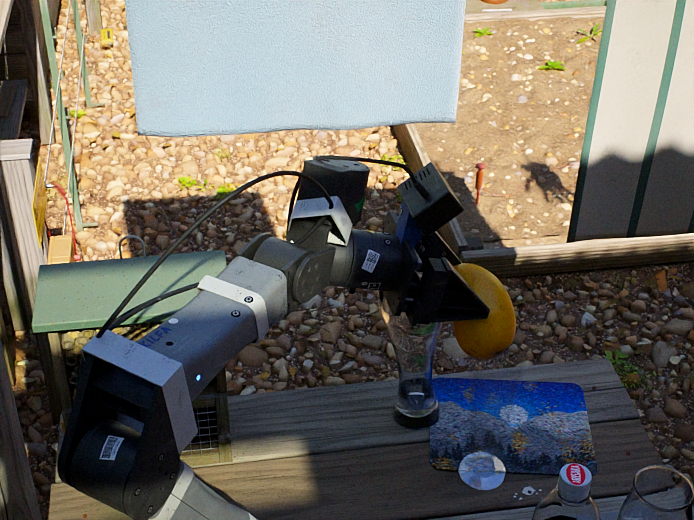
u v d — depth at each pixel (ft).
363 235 3.644
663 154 5.209
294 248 3.351
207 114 4.622
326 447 4.624
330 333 9.191
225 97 4.596
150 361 2.829
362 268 3.607
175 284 4.140
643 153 5.215
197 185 11.295
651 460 4.581
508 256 9.609
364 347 9.134
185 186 11.212
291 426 4.728
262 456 4.580
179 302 4.046
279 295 3.251
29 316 9.166
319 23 4.481
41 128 11.723
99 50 14.053
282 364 8.841
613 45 4.867
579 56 13.277
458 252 9.722
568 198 10.571
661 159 5.228
